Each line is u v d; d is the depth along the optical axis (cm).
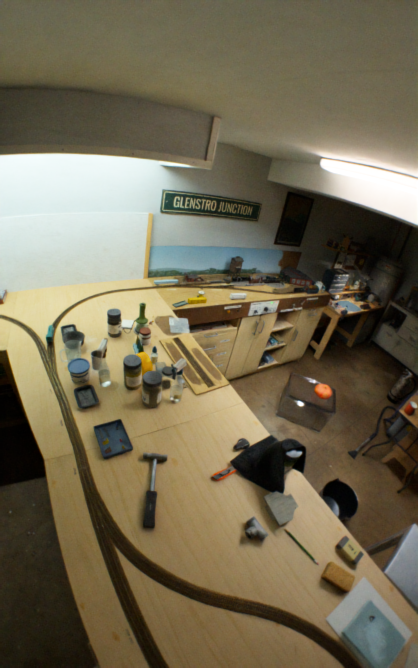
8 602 83.3
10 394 178.8
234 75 52.6
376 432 245.5
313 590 56.3
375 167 111.4
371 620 44.5
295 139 113.8
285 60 38.6
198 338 216.2
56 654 68.5
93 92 75.2
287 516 75.9
